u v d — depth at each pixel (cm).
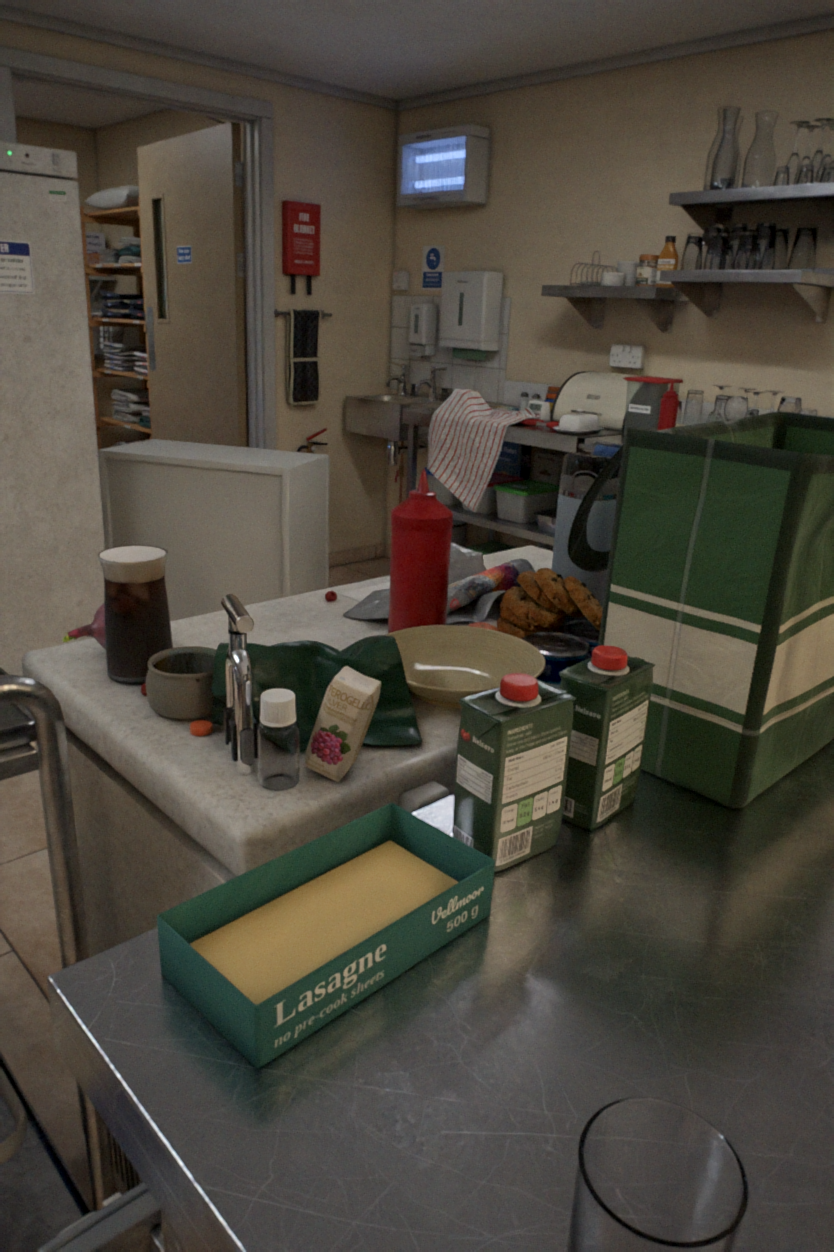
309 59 348.3
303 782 84.2
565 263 362.8
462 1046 48.2
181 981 50.5
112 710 97.2
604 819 69.9
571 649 110.6
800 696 74.7
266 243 386.3
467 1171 41.0
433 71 358.3
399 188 405.8
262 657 94.8
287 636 121.3
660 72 316.6
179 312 443.9
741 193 274.2
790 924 59.1
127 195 530.5
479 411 337.7
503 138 373.2
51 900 197.8
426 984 52.5
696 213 298.7
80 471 292.7
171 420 473.4
